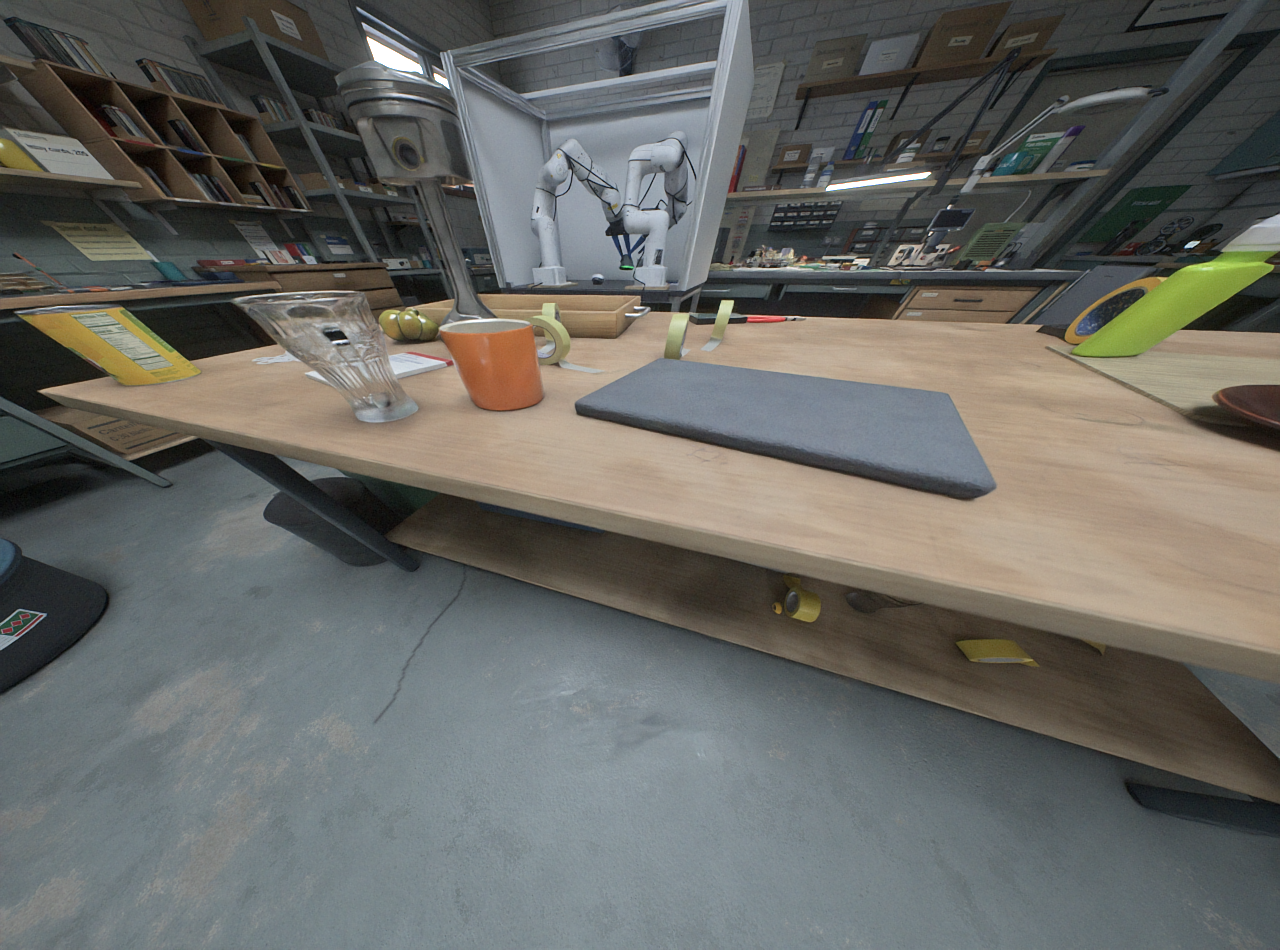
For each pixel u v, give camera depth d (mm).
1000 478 209
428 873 492
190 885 485
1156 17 1769
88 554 1036
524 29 2471
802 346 503
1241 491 194
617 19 792
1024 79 2027
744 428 236
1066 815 534
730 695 684
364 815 544
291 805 555
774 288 2134
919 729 631
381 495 1050
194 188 1367
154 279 1470
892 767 586
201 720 659
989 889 473
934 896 468
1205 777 445
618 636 792
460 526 876
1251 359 404
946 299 1485
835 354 462
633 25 790
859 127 2218
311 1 1628
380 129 273
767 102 2394
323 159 1548
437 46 2209
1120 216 2271
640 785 570
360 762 601
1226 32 1120
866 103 2272
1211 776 446
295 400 339
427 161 290
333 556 1016
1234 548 158
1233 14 1100
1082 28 1854
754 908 462
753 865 494
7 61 957
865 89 2204
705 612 658
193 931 452
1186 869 486
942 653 586
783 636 615
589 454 240
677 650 763
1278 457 225
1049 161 1376
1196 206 2201
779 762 593
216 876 492
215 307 1627
